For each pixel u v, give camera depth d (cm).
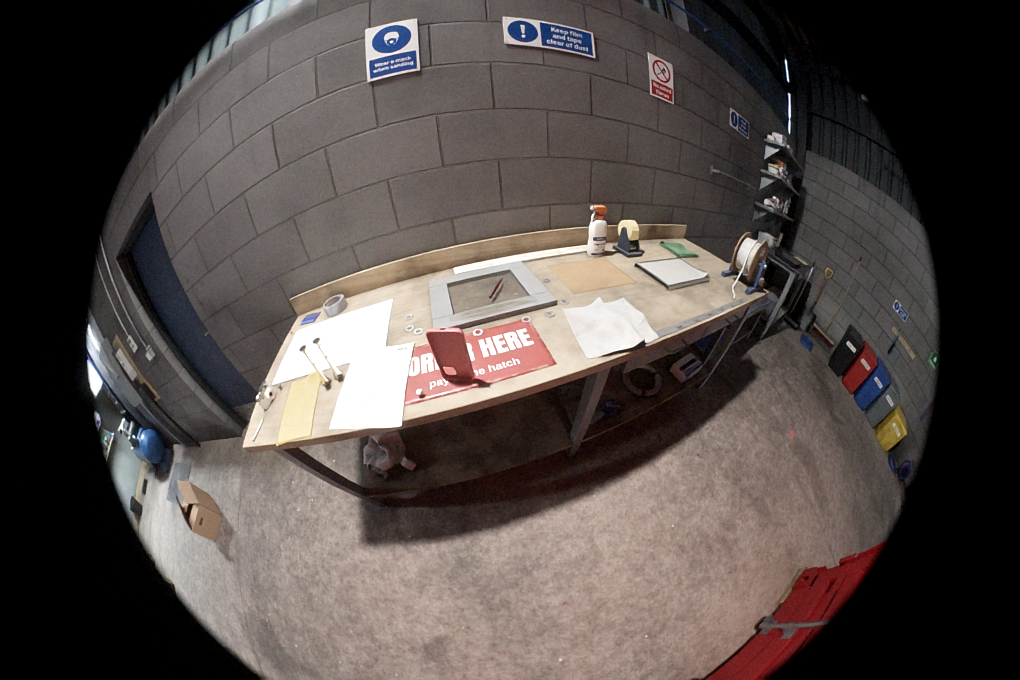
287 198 58.1
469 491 111.8
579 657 36.9
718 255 162.8
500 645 46.1
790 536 42.7
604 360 59.2
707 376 134.4
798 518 47.8
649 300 78.3
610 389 130.9
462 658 38.3
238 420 118.5
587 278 91.0
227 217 45.3
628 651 33.7
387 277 96.6
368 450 104.2
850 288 87.8
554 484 112.7
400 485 94.3
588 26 40.4
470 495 110.1
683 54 46.2
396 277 98.2
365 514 96.4
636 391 124.6
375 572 71.1
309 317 85.0
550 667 33.8
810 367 132.5
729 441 110.5
